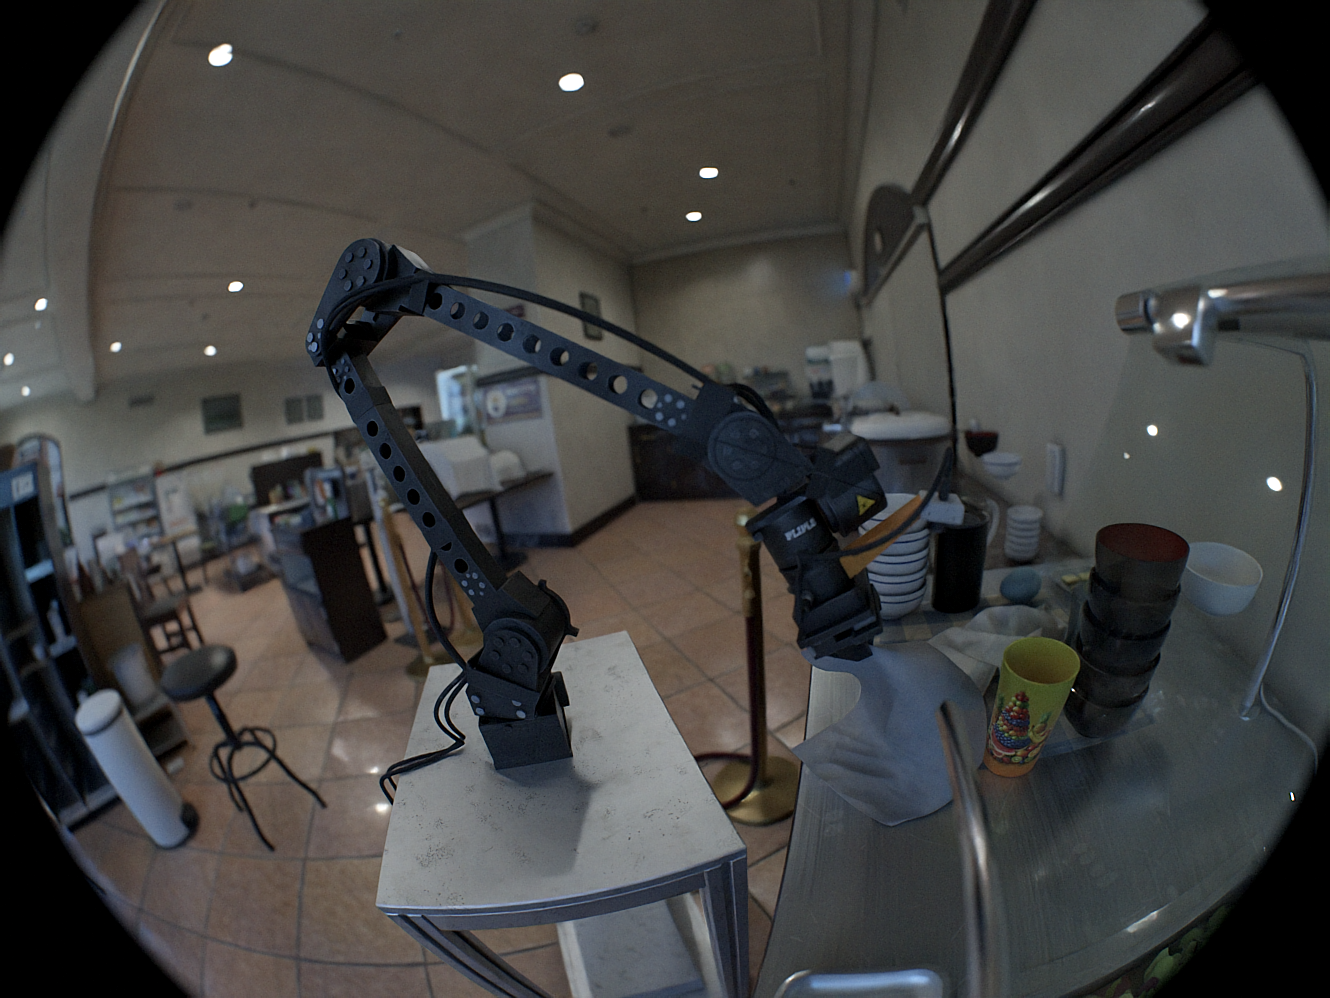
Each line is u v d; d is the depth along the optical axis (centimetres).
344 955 41.0
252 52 60.5
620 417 514.0
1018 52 45.9
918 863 22.8
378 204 262.3
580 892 24.3
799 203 405.8
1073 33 24.8
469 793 35.2
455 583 232.9
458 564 40.8
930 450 130.7
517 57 152.0
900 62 120.2
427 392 1010.9
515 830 30.9
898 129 162.8
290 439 644.9
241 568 317.6
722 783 121.3
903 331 263.0
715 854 27.8
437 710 37.5
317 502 235.5
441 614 274.7
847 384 440.3
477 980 22.5
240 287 282.4
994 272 110.5
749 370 520.6
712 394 34.0
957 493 141.4
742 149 290.0
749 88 206.4
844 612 33.8
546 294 374.2
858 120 230.0
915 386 250.4
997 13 39.4
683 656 207.8
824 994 13.3
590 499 437.5
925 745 31.6
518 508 404.0
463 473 287.4
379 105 151.6
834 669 42.1
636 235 473.3
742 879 29.1
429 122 185.5
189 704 126.2
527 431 390.2
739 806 110.2
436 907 20.5
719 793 117.3
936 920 16.6
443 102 171.9
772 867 87.4
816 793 34.1
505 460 375.4
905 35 100.4
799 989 14.0
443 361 1049.6
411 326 679.8
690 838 29.9
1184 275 29.7
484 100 182.6
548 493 396.1
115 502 273.5
